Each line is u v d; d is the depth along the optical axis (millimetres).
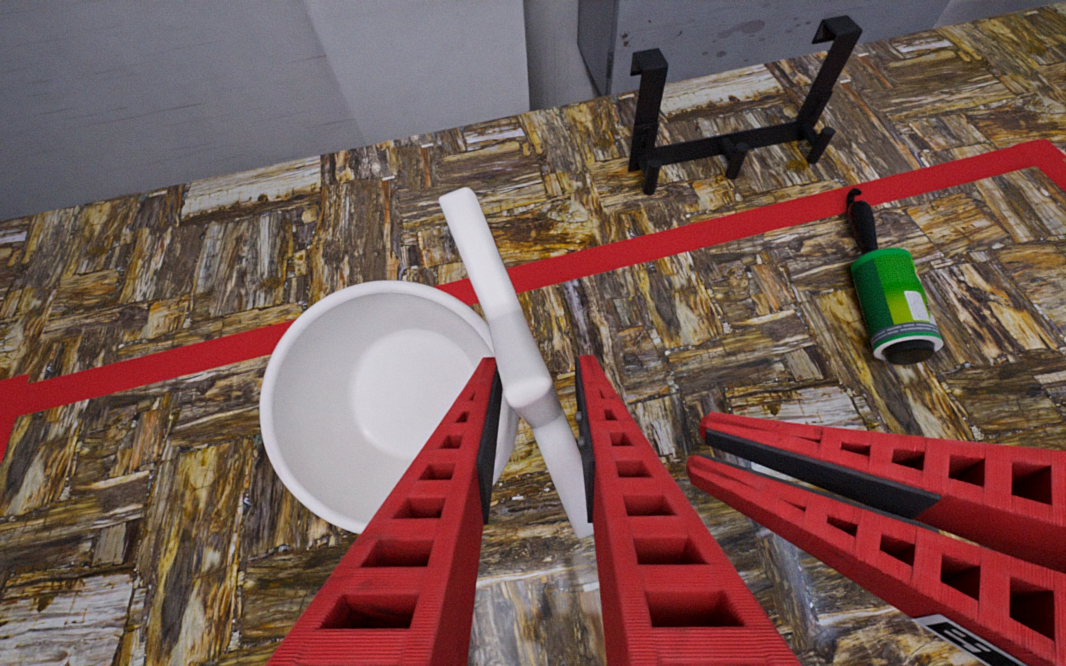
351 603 57
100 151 1155
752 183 573
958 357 450
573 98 1328
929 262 504
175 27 971
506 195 584
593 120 644
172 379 481
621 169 595
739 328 477
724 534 385
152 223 591
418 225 567
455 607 60
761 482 92
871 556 79
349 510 131
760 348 465
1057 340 453
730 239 532
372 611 58
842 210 545
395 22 834
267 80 1101
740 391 444
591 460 79
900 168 572
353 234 565
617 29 915
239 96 1117
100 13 923
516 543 390
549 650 353
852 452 89
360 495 138
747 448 100
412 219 572
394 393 157
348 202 591
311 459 136
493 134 640
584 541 388
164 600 382
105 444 451
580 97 1331
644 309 494
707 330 478
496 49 916
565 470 107
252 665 358
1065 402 424
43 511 422
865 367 450
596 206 567
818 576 368
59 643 371
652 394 447
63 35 940
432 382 157
